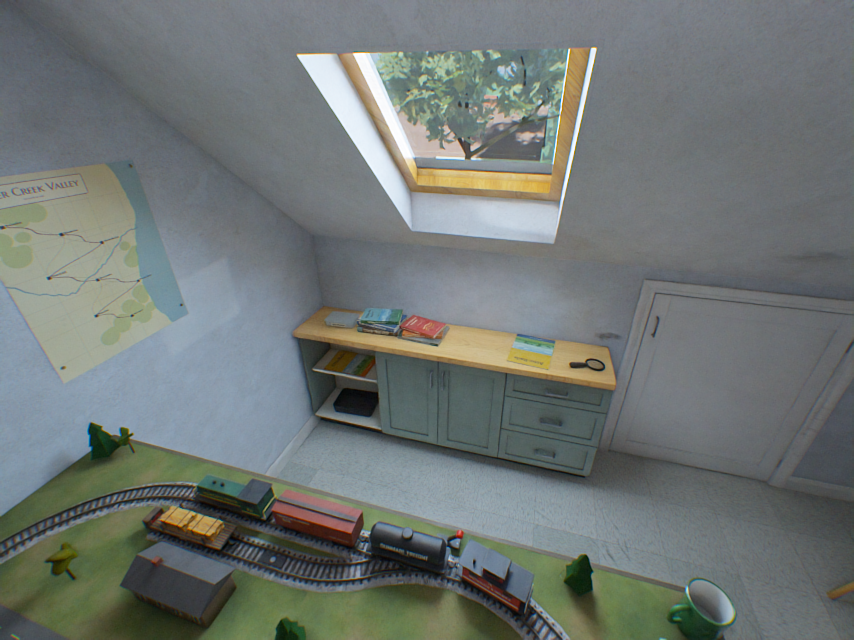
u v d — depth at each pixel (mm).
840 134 846
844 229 1200
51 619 785
